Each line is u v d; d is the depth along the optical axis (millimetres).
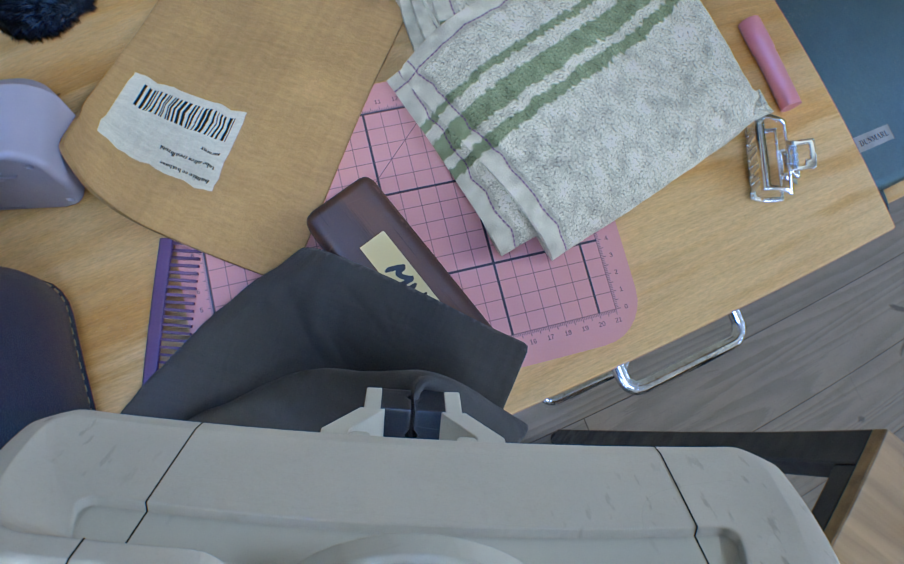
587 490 149
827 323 1325
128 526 123
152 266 340
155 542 120
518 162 336
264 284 317
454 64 349
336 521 131
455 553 106
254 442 156
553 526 136
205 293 337
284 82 362
